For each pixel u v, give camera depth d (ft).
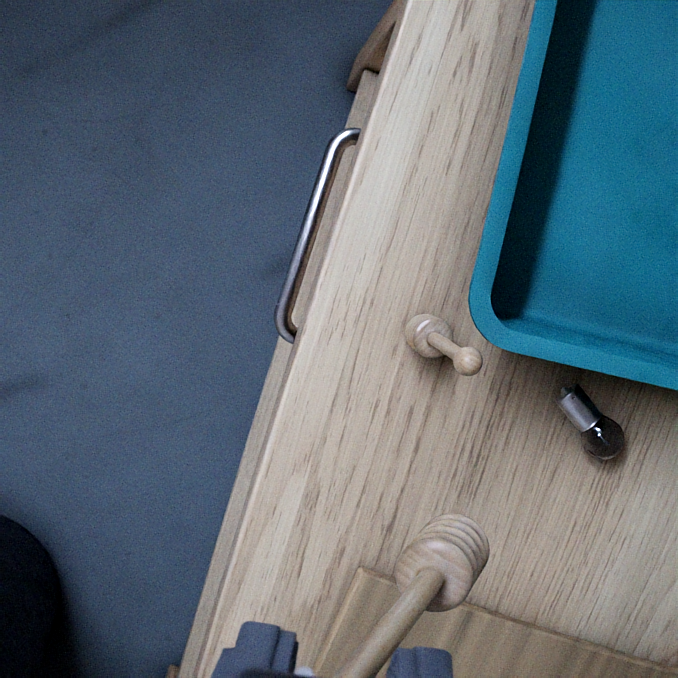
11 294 4.467
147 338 4.558
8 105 4.375
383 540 1.716
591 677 1.746
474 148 1.663
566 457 1.736
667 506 1.769
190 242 4.535
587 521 1.754
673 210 1.698
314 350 1.669
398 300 1.675
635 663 1.753
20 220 4.438
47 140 4.413
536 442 1.727
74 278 4.493
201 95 4.470
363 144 1.644
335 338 1.670
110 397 4.567
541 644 1.726
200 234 4.536
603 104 1.666
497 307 1.672
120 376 4.562
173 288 4.548
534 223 1.674
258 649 0.566
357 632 1.686
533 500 1.738
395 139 1.647
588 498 1.749
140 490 4.626
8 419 4.524
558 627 1.770
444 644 1.705
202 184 4.514
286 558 1.700
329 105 4.538
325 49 4.509
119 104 4.433
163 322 4.559
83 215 4.468
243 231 4.556
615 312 1.705
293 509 1.693
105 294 4.516
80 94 4.408
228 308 4.585
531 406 1.719
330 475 1.693
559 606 1.766
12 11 4.328
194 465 4.642
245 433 4.652
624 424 1.742
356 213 1.653
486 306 1.491
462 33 1.640
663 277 1.709
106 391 4.562
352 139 1.944
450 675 0.572
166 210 4.508
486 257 1.484
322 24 4.495
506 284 1.679
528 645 1.724
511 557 1.745
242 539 1.689
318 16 4.489
